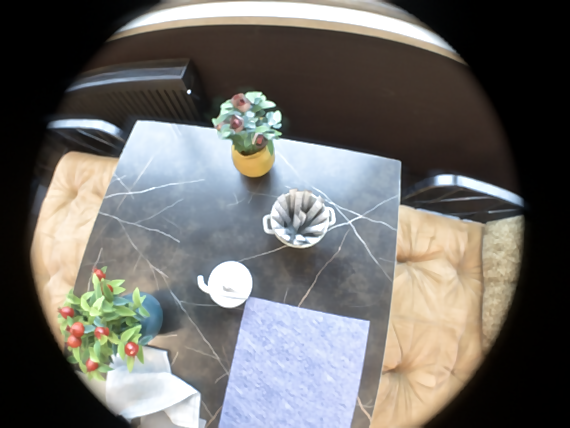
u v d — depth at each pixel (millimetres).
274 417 396
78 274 479
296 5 534
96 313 277
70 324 265
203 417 397
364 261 473
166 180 536
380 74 681
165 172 542
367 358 421
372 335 433
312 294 458
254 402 404
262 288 464
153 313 393
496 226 663
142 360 296
